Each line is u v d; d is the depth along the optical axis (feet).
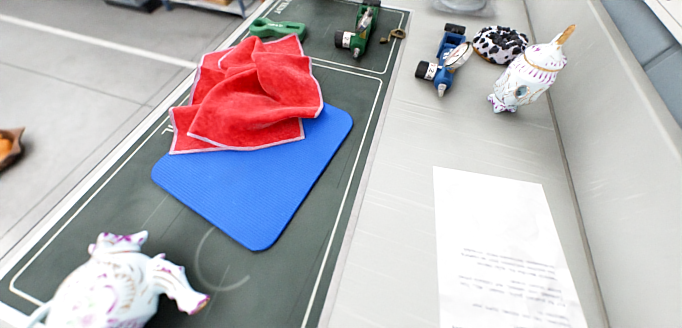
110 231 0.735
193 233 0.735
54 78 5.325
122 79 5.339
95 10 6.983
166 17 6.822
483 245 0.727
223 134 0.862
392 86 1.117
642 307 0.561
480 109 1.046
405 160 0.894
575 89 0.950
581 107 0.896
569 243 0.735
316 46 1.288
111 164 0.865
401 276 0.678
